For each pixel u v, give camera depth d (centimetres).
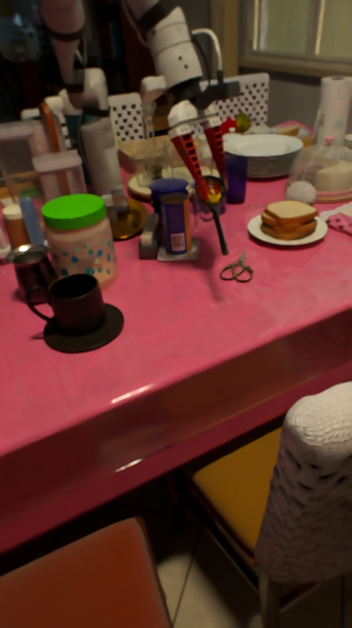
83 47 103.1
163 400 65.1
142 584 69.8
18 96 644.9
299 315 72.7
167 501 131.8
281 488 45.6
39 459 59.7
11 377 67.1
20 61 509.3
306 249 93.7
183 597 110.1
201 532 123.4
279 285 82.9
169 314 77.7
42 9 87.8
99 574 71.0
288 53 200.9
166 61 66.4
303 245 95.3
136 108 151.2
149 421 67.6
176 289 84.1
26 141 507.3
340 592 108.6
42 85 492.0
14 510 64.5
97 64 417.3
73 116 123.6
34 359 70.2
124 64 318.4
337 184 113.0
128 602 67.4
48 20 89.3
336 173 109.2
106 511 130.4
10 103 643.6
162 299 81.7
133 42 286.4
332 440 31.5
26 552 121.9
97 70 105.9
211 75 260.4
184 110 68.5
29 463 59.1
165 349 69.3
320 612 105.4
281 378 80.2
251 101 171.7
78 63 107.1
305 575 65.0
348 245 94.0
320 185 111.1
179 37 65.2
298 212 93.7
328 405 32.5
